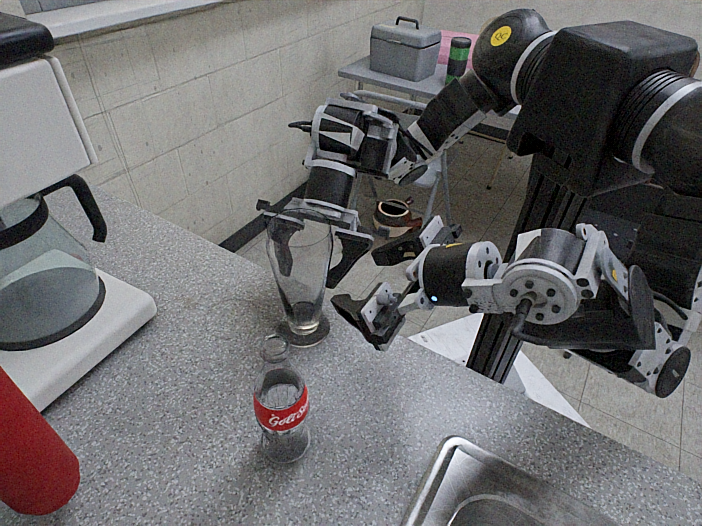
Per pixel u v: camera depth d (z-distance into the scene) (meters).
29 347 0.498
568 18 2.461
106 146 1.359
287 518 0.417
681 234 0.425
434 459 0.460
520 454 0.470
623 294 0.325
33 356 0.492
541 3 2.489
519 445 0.477
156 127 1.483
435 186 1.807
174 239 0.724
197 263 0.682
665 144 0.431
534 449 0.475
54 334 0.512
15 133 0.364
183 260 0.686
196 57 1.514
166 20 1.371
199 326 0.588
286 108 2.030
